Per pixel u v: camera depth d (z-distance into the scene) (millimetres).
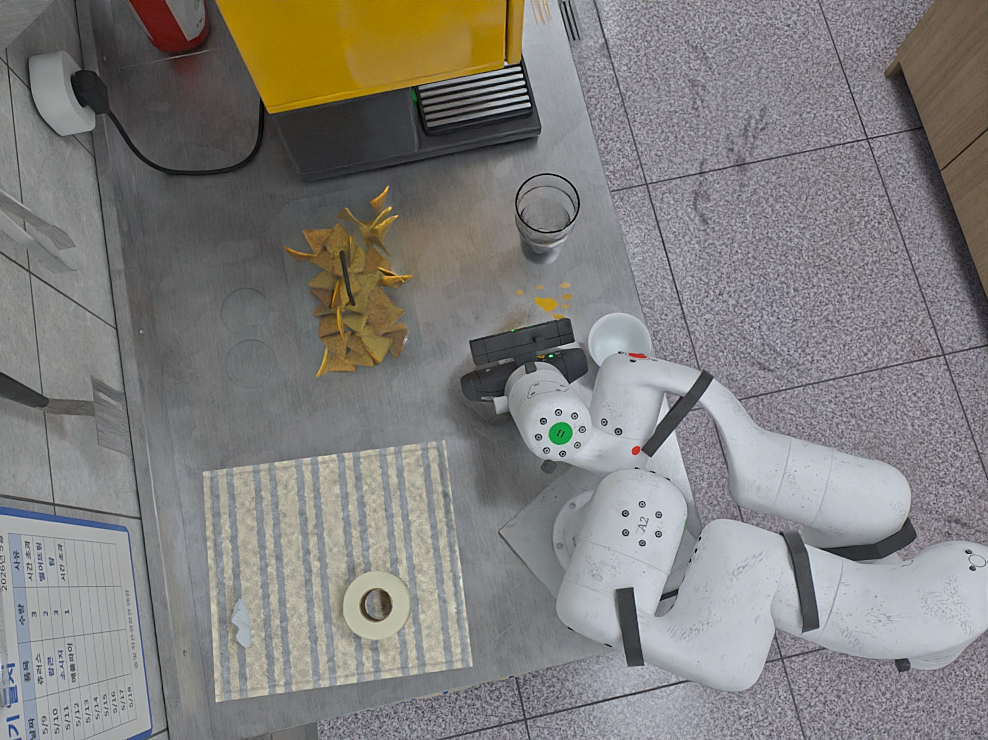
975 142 1964
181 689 1000
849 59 2303
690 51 2307
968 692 1937
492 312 1196
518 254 1216
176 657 1006
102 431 876
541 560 1107
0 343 800
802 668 1947
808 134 2252
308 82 996
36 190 950
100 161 1148
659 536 806
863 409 2085
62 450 878
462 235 1222
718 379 2100
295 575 1110
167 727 991
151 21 1207
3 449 765
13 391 740
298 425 1159
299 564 1113
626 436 891
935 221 2198
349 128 1111
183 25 1229
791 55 2306
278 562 1113
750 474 851
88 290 1035
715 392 865
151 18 1200
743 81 2287
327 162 1182
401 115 1108
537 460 1149
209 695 1080
